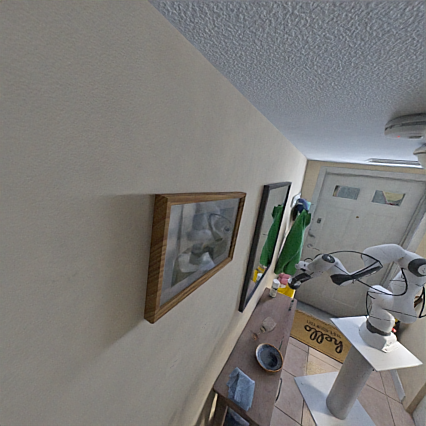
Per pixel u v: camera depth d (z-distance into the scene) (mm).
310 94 346
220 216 416
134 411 345
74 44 141
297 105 410
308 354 1764
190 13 188
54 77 136
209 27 204
